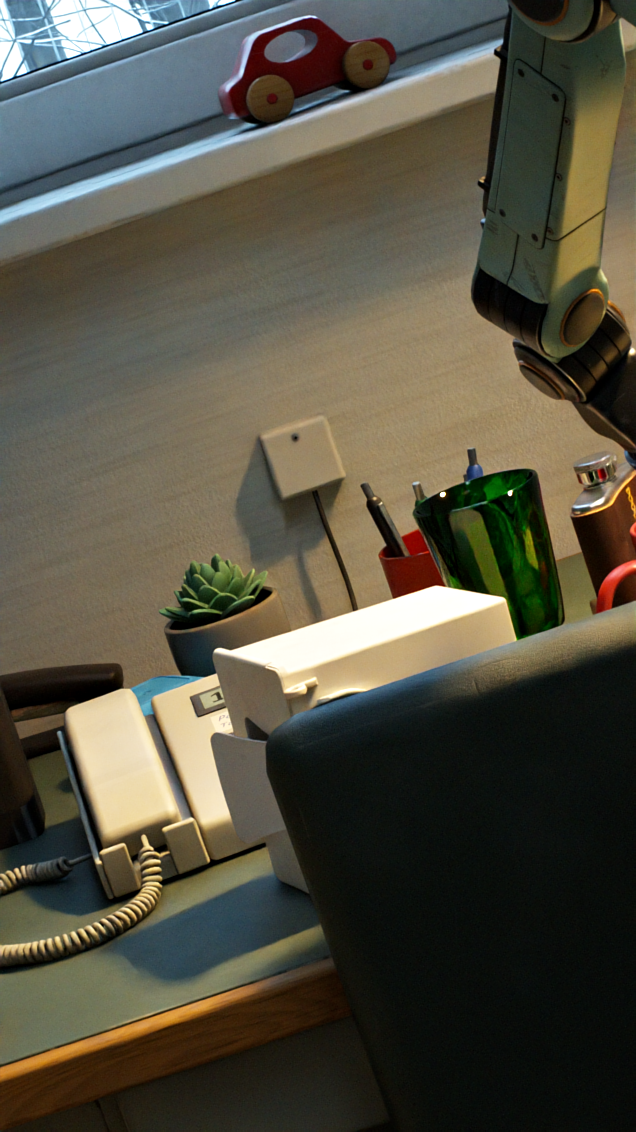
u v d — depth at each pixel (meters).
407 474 2.152
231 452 2.144
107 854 1.698
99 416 2.136
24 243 2.055
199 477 2.147
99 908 1.707
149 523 2.152
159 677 2.008
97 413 2.135
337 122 2.047
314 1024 1.494
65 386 2.131
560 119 1.369
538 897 1.406
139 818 1.707
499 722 1.388
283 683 1.532
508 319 1.479
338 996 1.491
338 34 2.095
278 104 2.075
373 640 1.556
